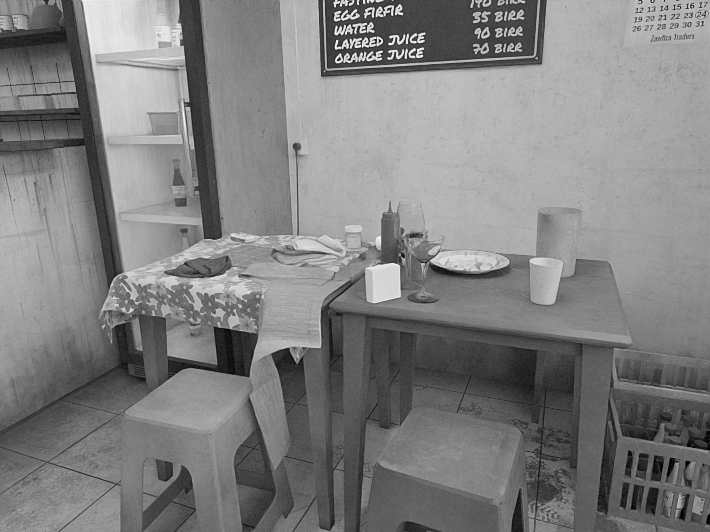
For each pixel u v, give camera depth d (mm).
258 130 2183
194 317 1459
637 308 2044
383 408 1975
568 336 1078
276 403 1421
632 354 2001
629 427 1739
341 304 1274
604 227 2010
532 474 1728
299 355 1273
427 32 2047
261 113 2193
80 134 2893
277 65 2279
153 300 1502
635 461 1474
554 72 1932
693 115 1805
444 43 2034
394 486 1078
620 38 1825
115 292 1503
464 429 1206
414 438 1177
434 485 1036
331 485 1496
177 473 1775
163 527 1540
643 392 1746
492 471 1062
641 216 1951
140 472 1320
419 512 1061
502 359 2315
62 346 2266
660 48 1789
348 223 2422
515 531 1328
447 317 1176
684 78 1787
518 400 2177
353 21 2145
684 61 1774
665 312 2009
